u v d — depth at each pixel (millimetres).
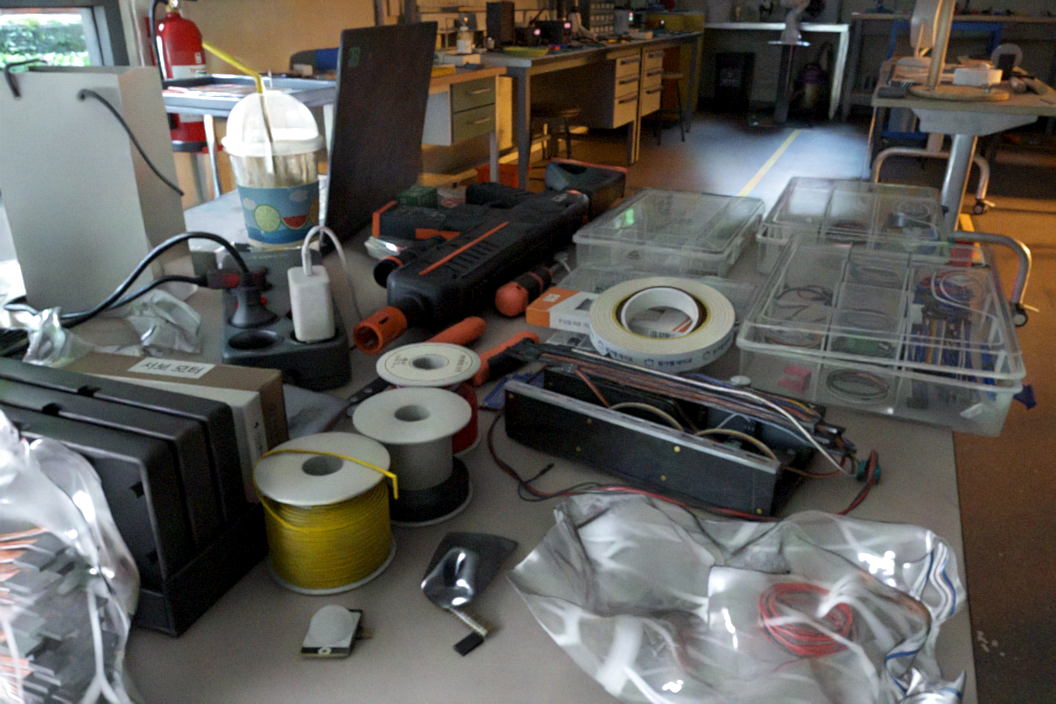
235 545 438
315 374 651
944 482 546
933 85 2658
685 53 6710
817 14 7483
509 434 585
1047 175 5194
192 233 659
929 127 2650
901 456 576
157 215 815
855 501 490
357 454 454
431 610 427
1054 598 1516
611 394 579
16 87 718
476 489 532
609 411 538
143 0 2438
